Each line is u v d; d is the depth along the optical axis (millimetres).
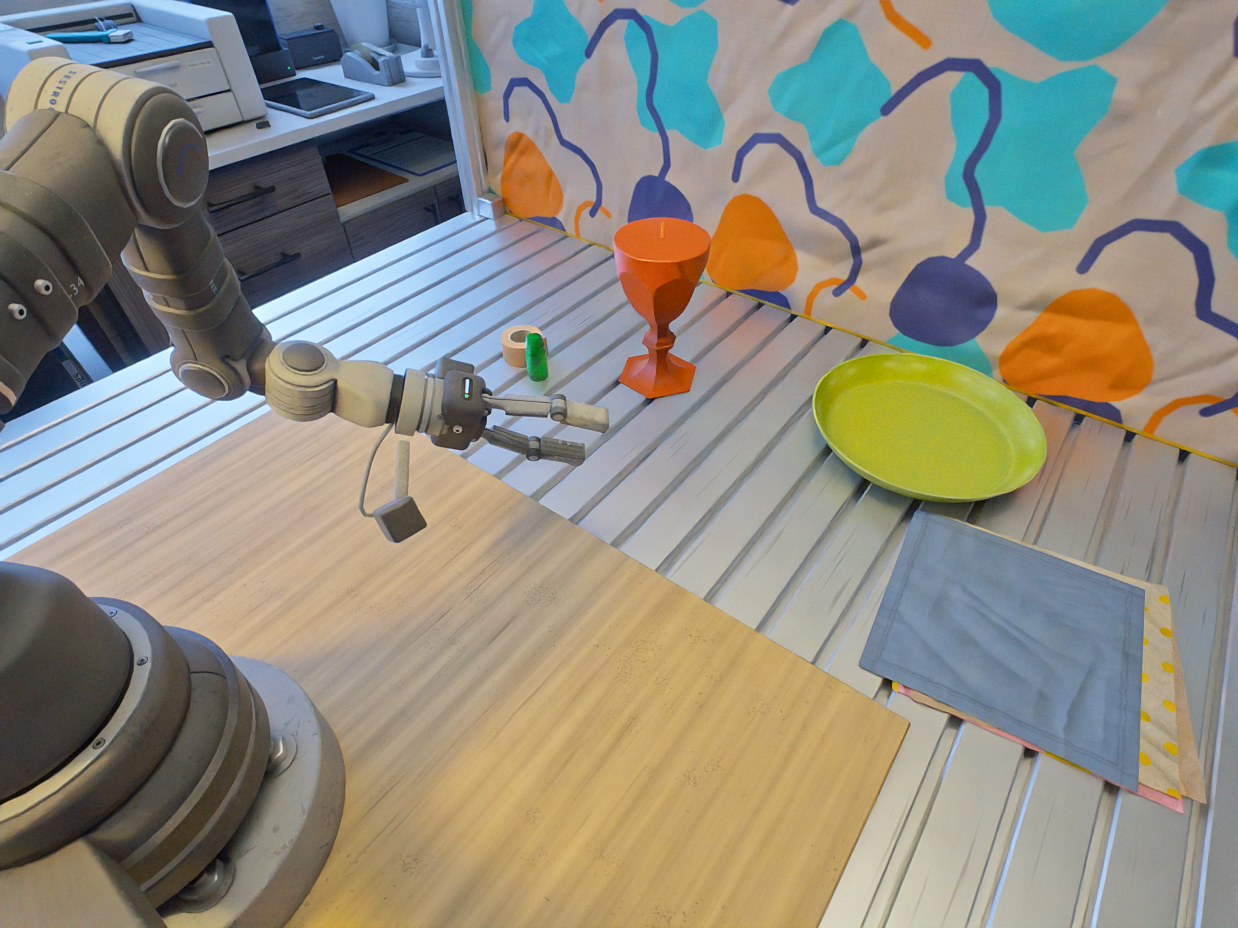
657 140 774
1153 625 483
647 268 578
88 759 252
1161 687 449
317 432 616
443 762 399
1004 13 522
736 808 380
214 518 540
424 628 466
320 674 441
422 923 341
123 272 1182
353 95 1469
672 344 670
